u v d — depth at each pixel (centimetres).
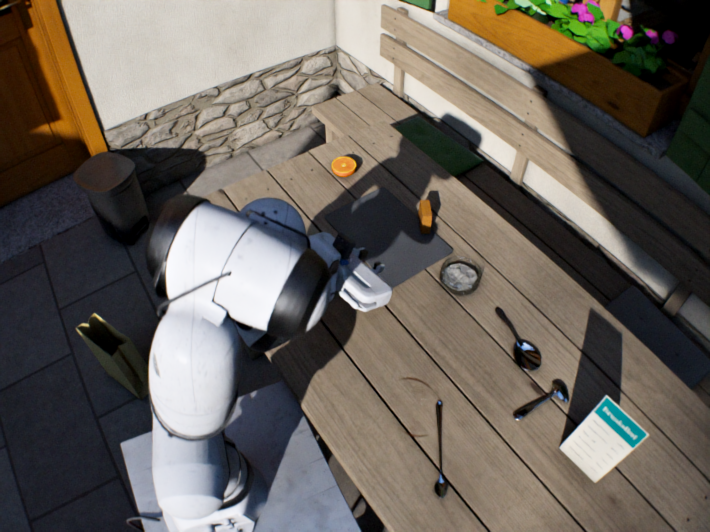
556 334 117.6
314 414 105.5
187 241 53.2
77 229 243.1
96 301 214.9
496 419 104.5
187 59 223.6
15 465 165.0
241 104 257.4
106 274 224.7
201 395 54.8
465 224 140.2
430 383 110.1
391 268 129.9
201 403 55.9
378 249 134.0
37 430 175.0
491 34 166.9
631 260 166.4
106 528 153.6
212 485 67.1
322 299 55.7
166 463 66.7
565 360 113.1
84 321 208.1
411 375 111.4
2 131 229.5
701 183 120.8
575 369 111.5
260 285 53.1
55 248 235.0
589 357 113.6
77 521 154.1
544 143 171.4
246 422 110.6
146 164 246.6
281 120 279.6
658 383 108.3
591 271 166.7
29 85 224.3
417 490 95.2
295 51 255.3
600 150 152.2
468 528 90.1
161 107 231.5
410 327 119.3
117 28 194.0
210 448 69.9
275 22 237.2
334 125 217.6
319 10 246.5
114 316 210.0
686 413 103.0
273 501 99.5
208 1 210.3
